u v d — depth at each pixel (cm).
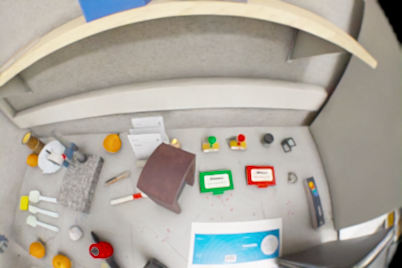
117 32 35.5
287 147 52.3
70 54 40.1
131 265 39.6
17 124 66.5
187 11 14.4
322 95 38.3
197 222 45.0
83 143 69.6
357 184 22.0
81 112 58.4
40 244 40.9
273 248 34.7
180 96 50.0
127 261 40.5
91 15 14.2
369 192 15.3
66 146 48.6
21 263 48.0
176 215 47.3
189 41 37.7
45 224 48.5
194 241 41.8
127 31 35.4
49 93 54.5
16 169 66.3
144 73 48.2
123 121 70.9
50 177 62.1
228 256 37.1
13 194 60.8
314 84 40.3
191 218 46.0
